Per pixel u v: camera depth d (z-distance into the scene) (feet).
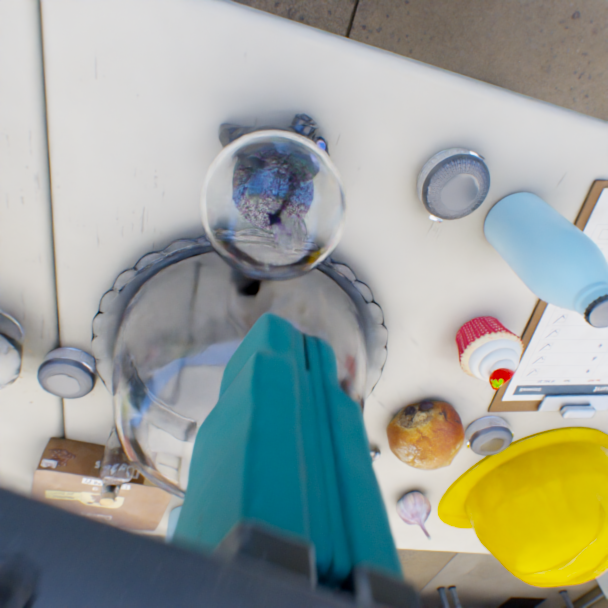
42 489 1.832
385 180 1.307
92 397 1.755
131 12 1.020
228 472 0.248
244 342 0.410
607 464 2.030
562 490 1.963
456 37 3.258
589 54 3.391
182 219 1.334
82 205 1.285
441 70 1.170
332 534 0.229
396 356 1.744
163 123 1.168
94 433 1.885
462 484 2.297
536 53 3.360
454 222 1.407
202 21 1.041
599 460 2.030
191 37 1.058
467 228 1.424
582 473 1.977
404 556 8.311
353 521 0.240
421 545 2.730
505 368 1.522
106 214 1.307
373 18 3.149
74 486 1.836
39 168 1.218
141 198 1.286
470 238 1.447
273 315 0.394
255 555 0.185
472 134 1.245
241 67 1.104
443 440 1.802
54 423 1.831
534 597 10.045
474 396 1.923
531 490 2.016
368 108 1.183
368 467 0.292
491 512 2.130
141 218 1.322
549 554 1.940
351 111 1.185
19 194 1.253
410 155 1.268
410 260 1.481
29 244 1.346
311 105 1.169
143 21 1.032
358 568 0.215
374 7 3.110
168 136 1.189
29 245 1.348
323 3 3.074
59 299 1.479
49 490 1.837
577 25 3.268
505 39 3.289
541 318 1.656
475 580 9.226
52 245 1.376
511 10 3.181
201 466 0.304
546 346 1.745
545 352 1.765
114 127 1.165
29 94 1.106
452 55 3.327
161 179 1.257
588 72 3.468
